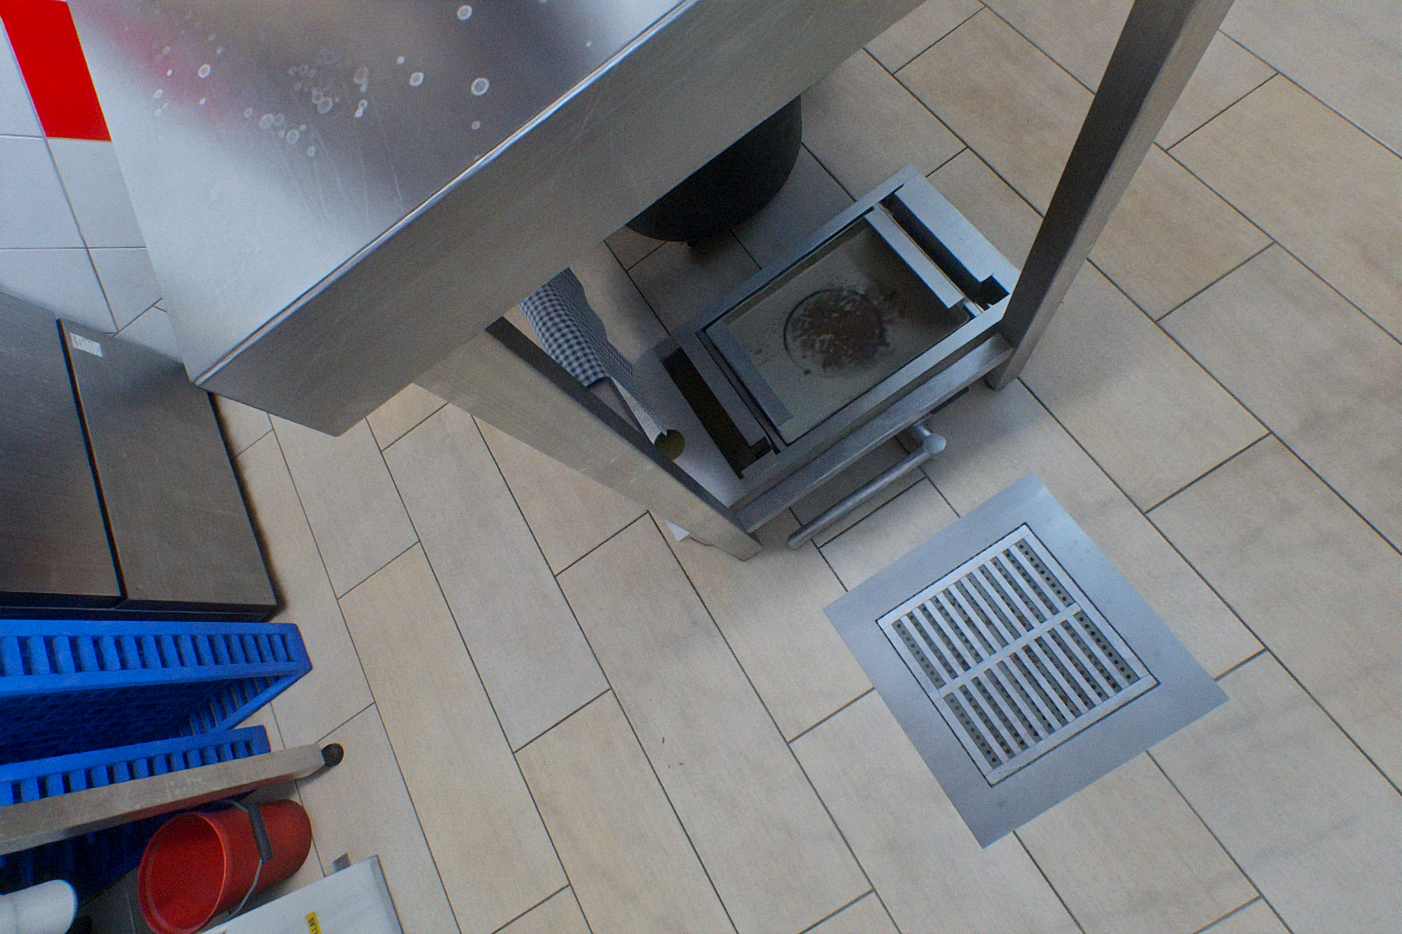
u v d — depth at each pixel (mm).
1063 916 788
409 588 1143
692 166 236
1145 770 801
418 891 1008
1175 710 806
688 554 1023
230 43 236
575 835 965
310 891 906
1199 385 888
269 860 963
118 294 1183
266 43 230
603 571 1054
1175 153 972
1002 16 1103
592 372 574
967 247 814
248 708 1151
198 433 1248
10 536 838
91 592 885
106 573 919
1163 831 782
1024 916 798
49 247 1065
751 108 228
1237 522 838
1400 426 817
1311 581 803
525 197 208
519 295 243
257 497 1285
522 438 352
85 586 883
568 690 1021
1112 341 931
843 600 943
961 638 891
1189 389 890
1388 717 753
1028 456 924
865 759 887
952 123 1080
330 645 1158
